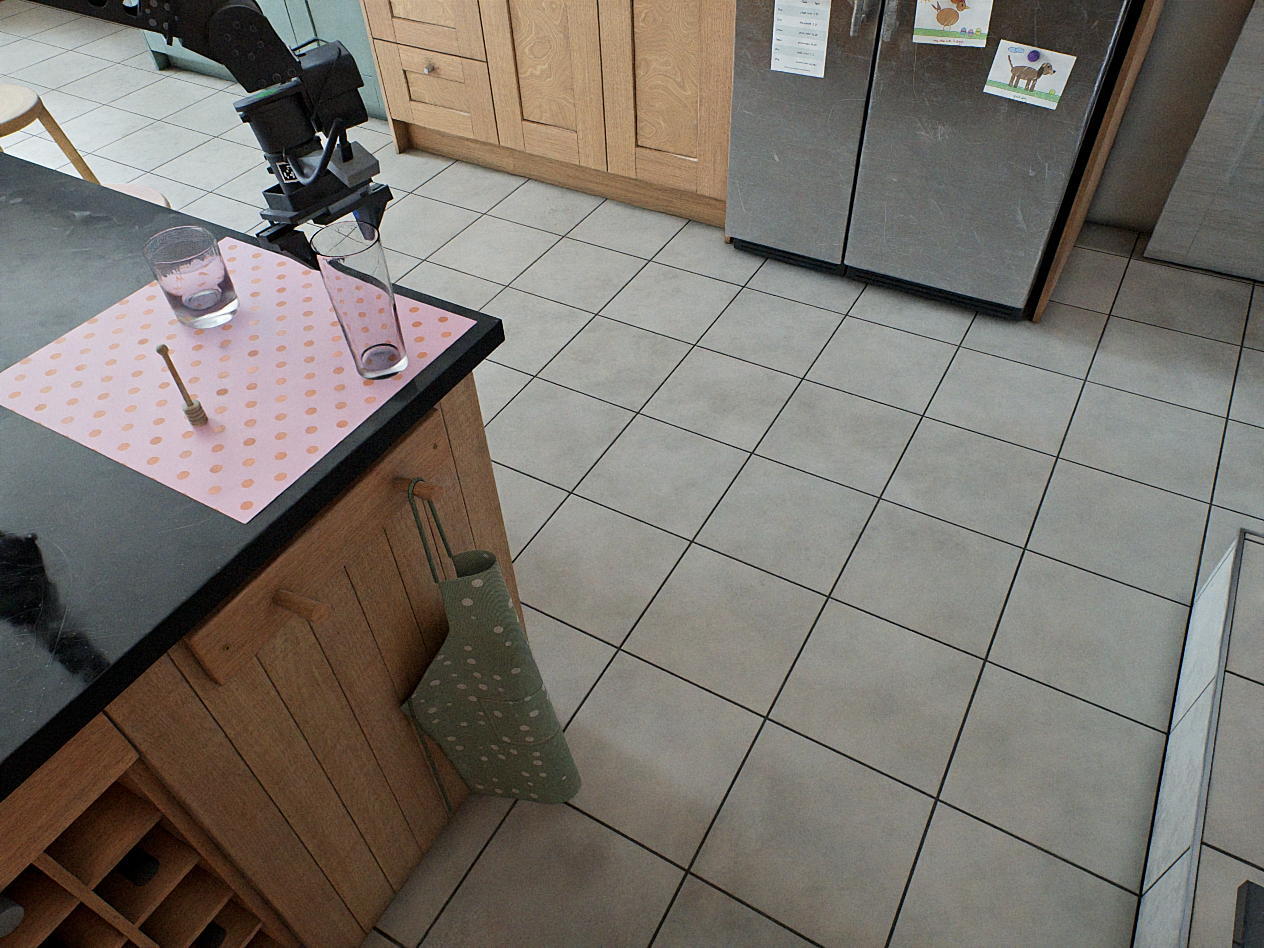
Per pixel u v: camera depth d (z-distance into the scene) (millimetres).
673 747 1725
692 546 2073
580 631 1921
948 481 2189
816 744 1719
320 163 840
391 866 1499
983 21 2107
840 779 1669
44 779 841
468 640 1289
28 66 4235
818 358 2540
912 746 1710
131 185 2036
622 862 1578
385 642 1255
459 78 3125
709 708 1781
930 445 2278
